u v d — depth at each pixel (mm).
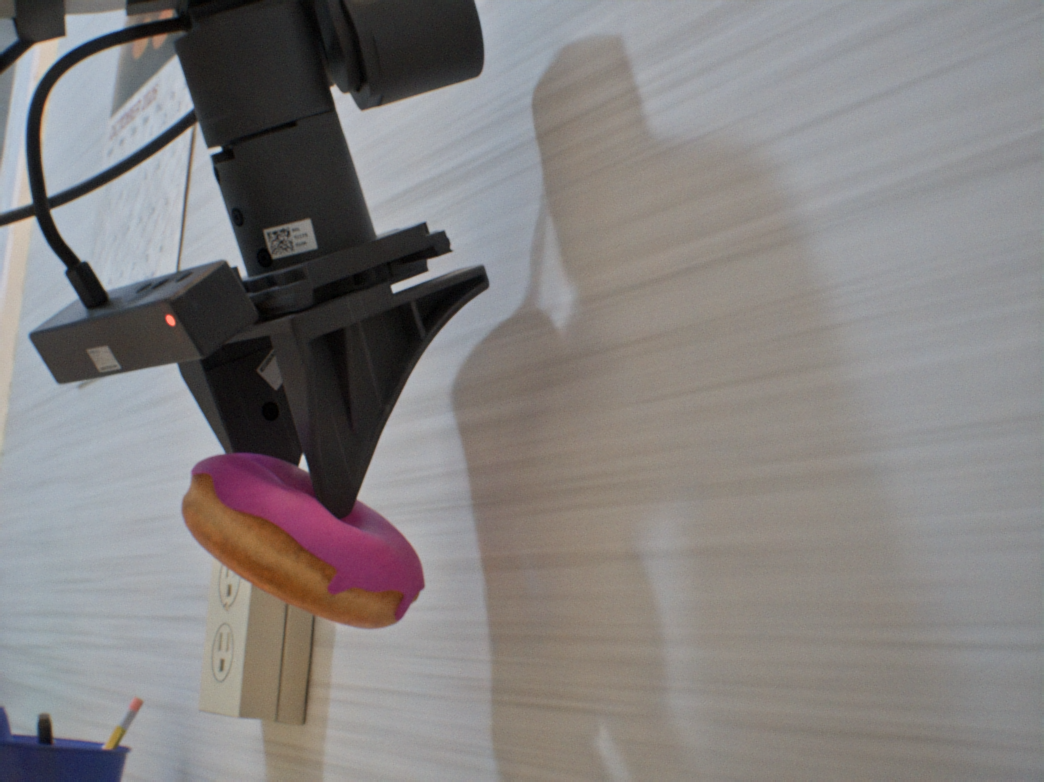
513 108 792
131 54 1484
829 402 552
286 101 720
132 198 1394
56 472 1514
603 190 705
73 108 1689
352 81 745
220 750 1022
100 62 1609
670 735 604
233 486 677
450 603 774
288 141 721
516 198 775
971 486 488
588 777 648
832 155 570
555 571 694
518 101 788
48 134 1786
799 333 572
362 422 728
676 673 607
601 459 675
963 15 519
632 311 670
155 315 652
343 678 870
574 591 678
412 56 737
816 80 584
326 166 729
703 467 611
